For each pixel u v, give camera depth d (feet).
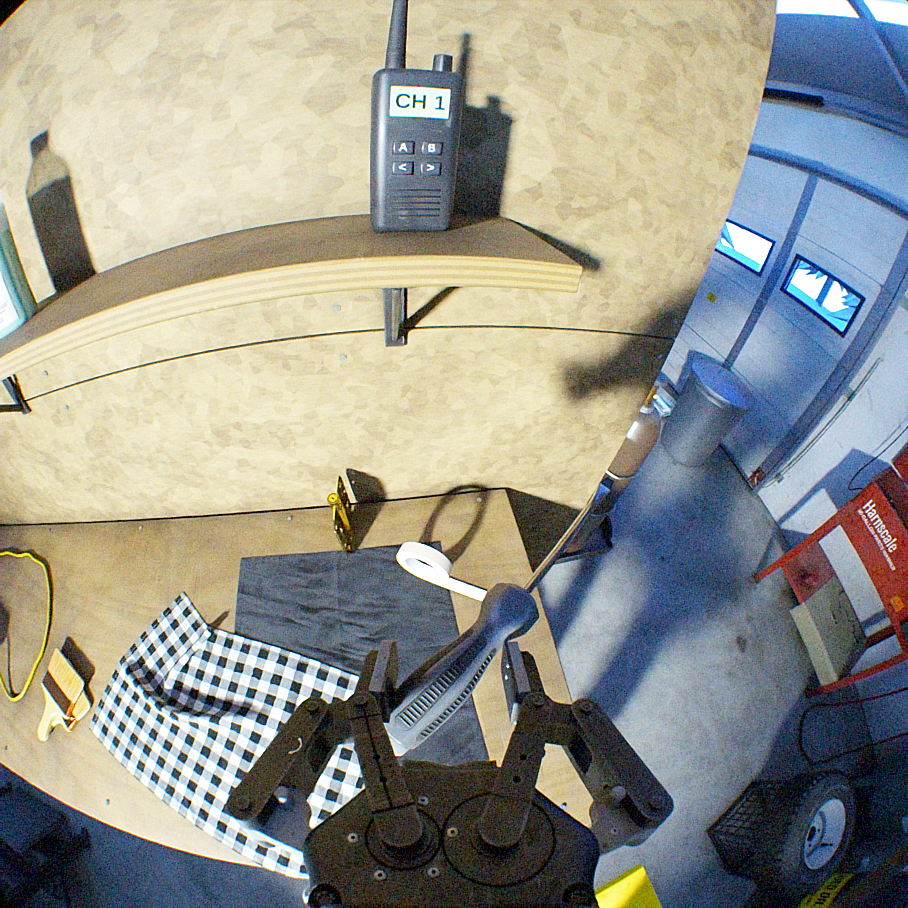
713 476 6.518
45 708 0.619
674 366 8.498
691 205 0.937
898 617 1.979
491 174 0.828
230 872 1.500
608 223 0.993
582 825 0.199
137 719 0.880
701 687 3.629
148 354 0.952
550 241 1.030
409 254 0.538
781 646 3.922
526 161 0.805
